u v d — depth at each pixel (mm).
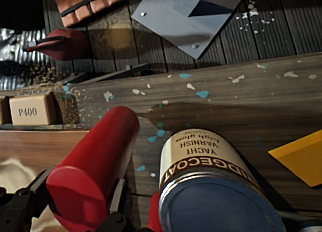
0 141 422
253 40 851
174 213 174
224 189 158
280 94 231
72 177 129
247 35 862
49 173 151
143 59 1072
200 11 948
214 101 264
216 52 916
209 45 933
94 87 346
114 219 101
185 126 278
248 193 148
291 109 224
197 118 271
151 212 253
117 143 176
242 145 244
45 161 366
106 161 146
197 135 240
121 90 324
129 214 112
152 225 229
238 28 881
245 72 250
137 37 1095
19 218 99
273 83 235
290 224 214
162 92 296
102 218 118
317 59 216
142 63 1073
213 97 264
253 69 246
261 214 145
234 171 167
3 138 419
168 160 221
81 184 126
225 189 158
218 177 159
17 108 382
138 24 1097
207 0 937
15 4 2290
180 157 206
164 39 1029
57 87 386
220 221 157
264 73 240
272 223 140
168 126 288
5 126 436
